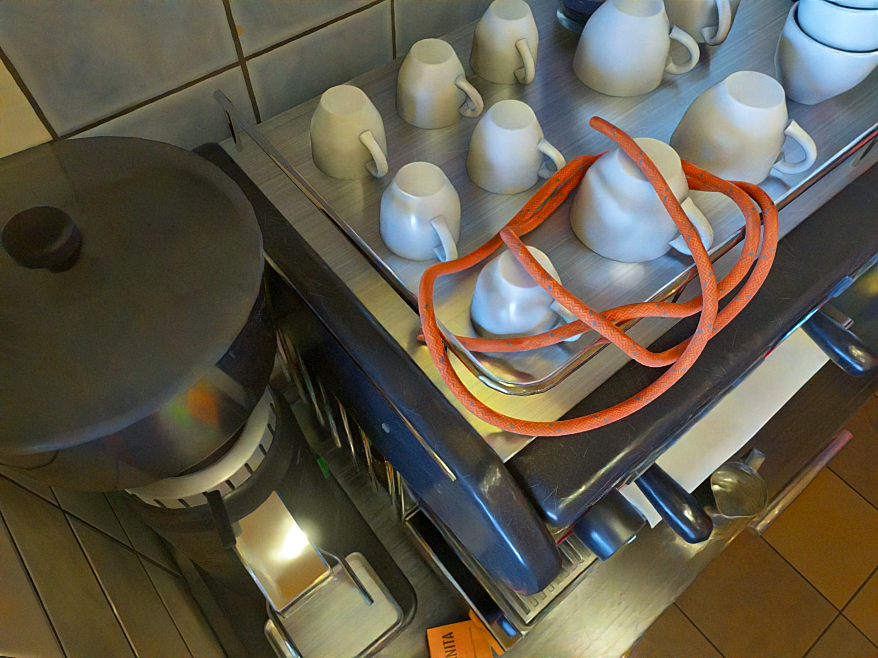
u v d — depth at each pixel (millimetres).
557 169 487
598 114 550
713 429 727
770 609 1561
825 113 557
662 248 462
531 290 389
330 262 460
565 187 486
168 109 490
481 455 376
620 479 416
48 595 379
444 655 679
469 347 415
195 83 490
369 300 443
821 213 500
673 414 408
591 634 729
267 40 505
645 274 461
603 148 528
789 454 850
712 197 502
